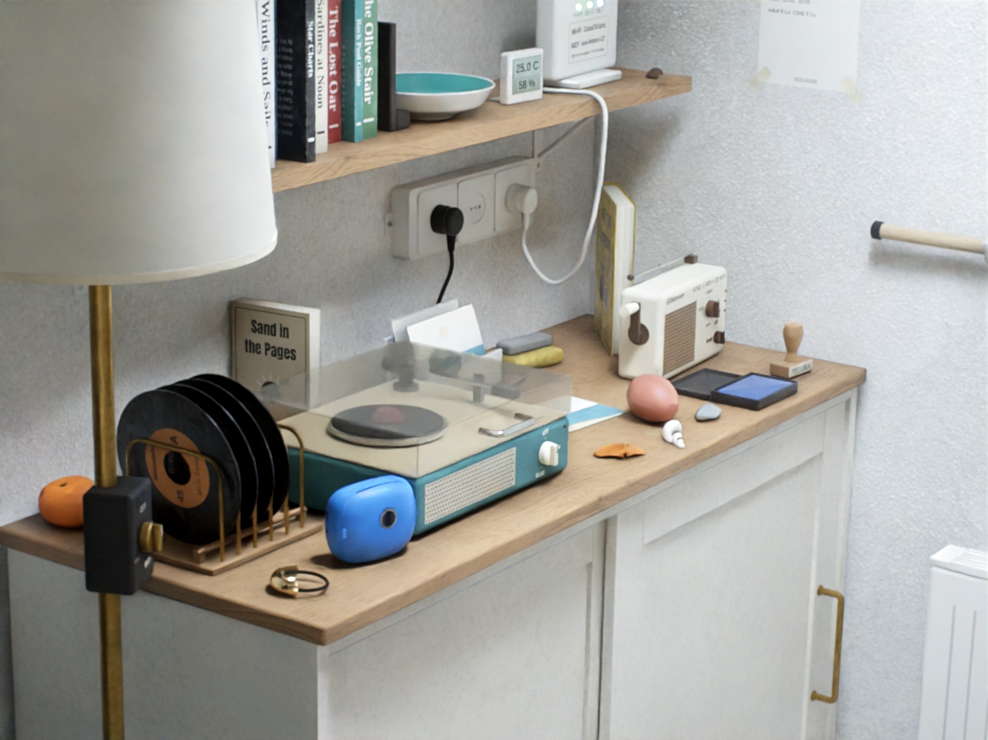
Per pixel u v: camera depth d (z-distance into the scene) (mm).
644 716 2927
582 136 3389
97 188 1969
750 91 3248
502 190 3185
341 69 2709
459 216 3060
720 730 3108
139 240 1987
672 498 2871
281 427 2530
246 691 2388
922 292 3161
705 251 3348
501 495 2653
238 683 2392
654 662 2923
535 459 2697
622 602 2815
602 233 3305
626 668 2852
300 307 2782
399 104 2831
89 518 2182
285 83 2592
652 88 3157
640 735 2927
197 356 2783
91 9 1938
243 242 2060
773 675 3211
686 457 2842
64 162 1962
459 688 2603
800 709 3303
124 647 2482
